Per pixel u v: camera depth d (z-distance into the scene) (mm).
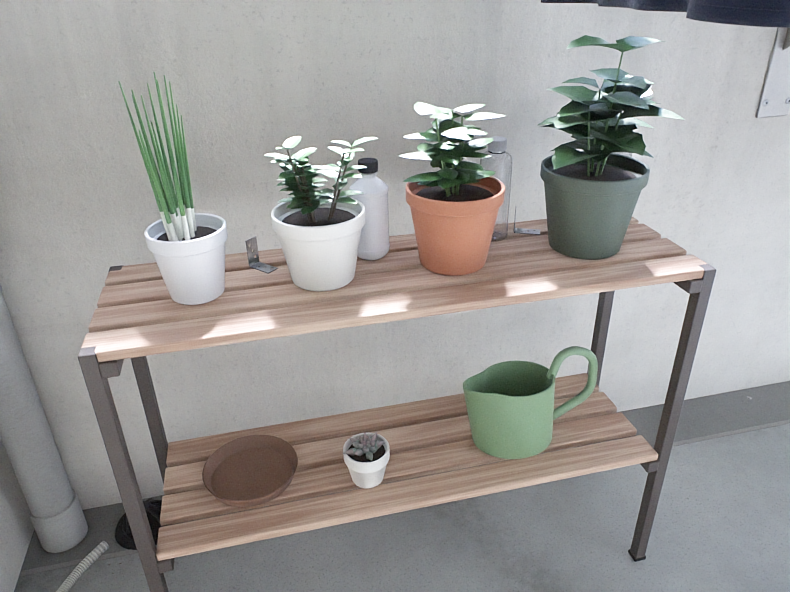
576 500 1296
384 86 1047
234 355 1214
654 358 1487
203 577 1150
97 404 751
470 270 878
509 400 986
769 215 1370
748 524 1234
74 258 1056
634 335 1438
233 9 942
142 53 940
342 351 1269
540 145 1164
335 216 847
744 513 1259
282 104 1022
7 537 1134
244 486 992
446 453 1054
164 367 1190
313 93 1025
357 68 1023
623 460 1032
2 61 903
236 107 1007
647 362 1487
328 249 803
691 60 1157
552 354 1406
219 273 818
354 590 1121
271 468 1026
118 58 936
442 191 883
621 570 1148
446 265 869
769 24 596
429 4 1005
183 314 797
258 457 1049
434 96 1075
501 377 1081
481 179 910
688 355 950
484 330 1330
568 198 873
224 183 1058
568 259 920
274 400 1285
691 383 1557
